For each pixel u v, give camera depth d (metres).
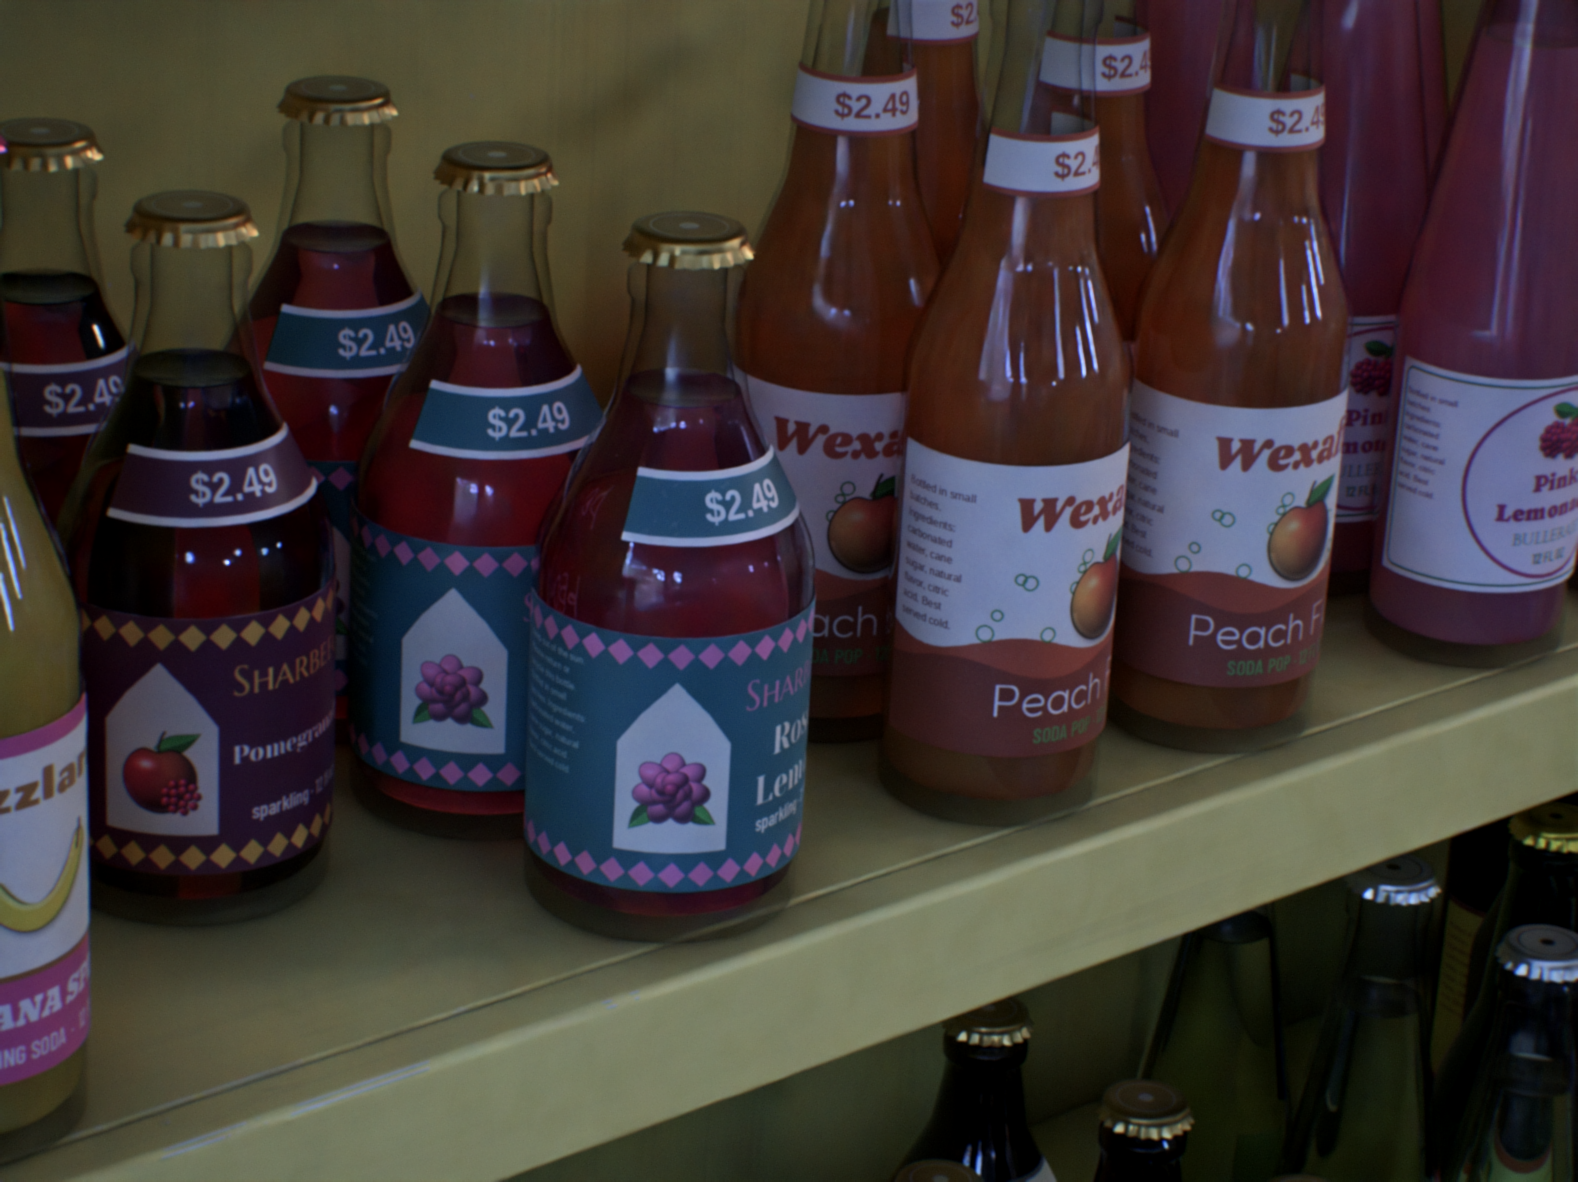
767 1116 1.568
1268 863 1.140
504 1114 0.974
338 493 1.089
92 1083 0.936
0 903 0.873
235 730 0.992
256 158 1.271
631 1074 0.999
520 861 1.057
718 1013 1.012
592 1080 0.991
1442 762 1.180
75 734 0.879
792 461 1.106
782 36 1.398
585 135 1.355
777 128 1.410
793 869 1.061
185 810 0.997
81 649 0.990
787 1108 1.574
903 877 1.060
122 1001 0.974
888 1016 1.055
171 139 1.248
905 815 1.096
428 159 1.315
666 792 0.998
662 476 0.981
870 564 1.117
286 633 0.992
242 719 0.992
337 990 0.985
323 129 1.284
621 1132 1.003
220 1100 0.932
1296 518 1.120
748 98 1.397
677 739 0.993
